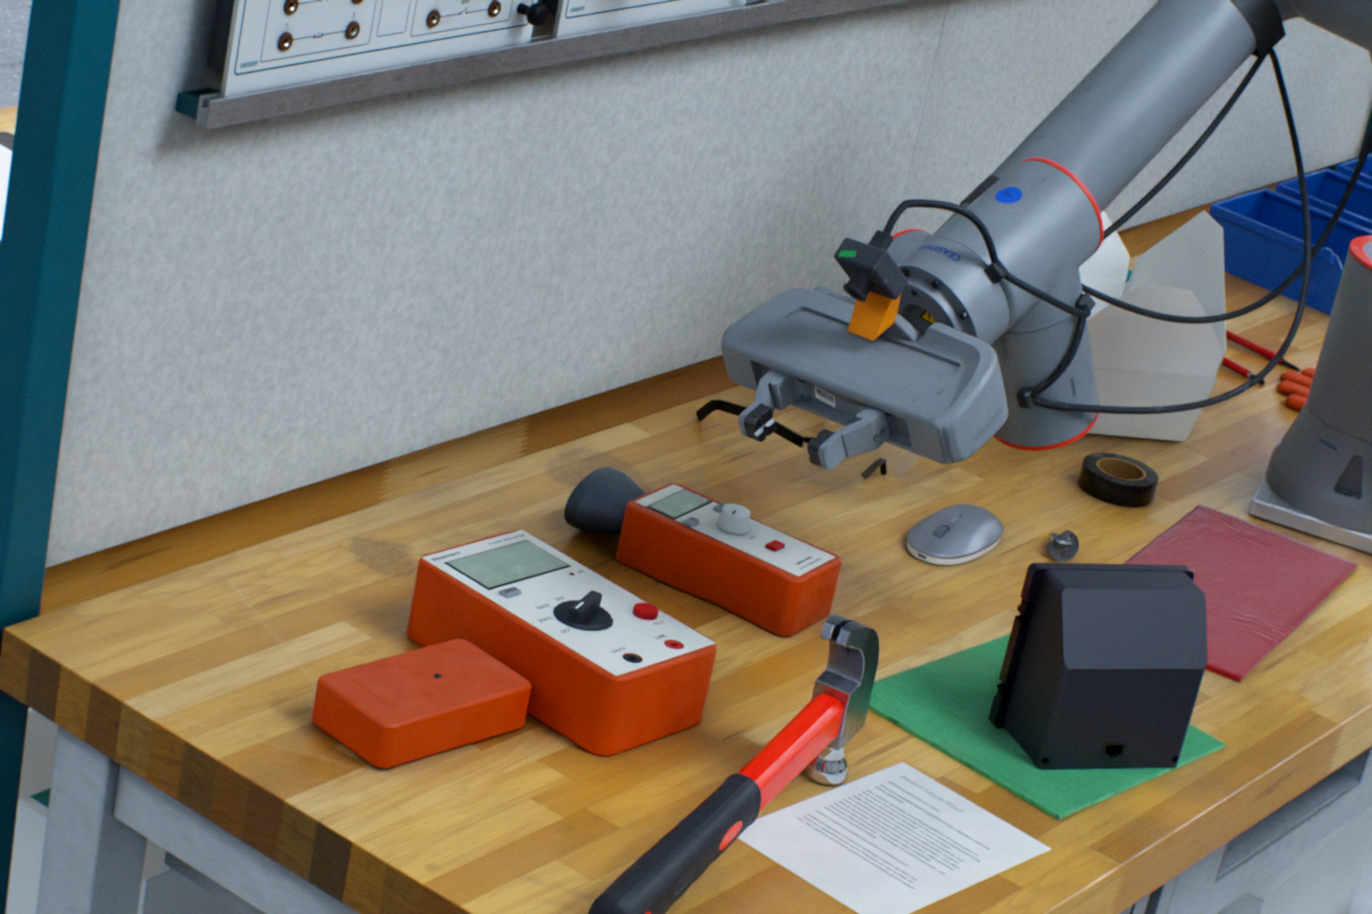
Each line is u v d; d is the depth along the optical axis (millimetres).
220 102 2031
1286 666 2415
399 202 2281
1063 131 2303
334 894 1945
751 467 2562
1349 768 2572
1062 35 2986
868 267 2050
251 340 2207
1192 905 2354
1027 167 2174
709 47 2522
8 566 2070
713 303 2673
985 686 2278
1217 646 2415
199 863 2072
